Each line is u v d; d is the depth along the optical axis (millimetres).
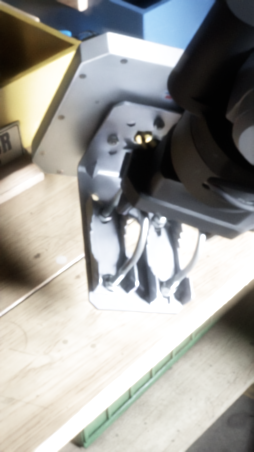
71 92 631
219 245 844
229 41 380
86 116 664
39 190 937
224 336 1444
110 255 675
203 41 395
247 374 1373
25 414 686
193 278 806
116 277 642
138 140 699
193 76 419
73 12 1184
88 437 1258
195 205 544
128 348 738
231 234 573
